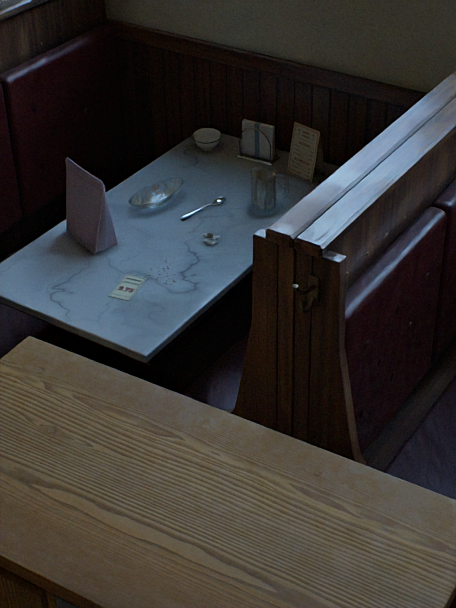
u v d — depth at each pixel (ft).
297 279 6.993
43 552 5.785
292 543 5.813
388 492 6.118
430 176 8.240
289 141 11.293
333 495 6.106
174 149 11.364
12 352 7.253
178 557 5.743
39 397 6.859
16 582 5.838
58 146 11.453
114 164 12.752
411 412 9.353
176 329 8.729
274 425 7.877
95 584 5.599
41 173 11.353
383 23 9.968
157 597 5.523
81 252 9.706
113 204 10.417
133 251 9.707
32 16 10.768
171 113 12.036
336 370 7.220
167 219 10.166
